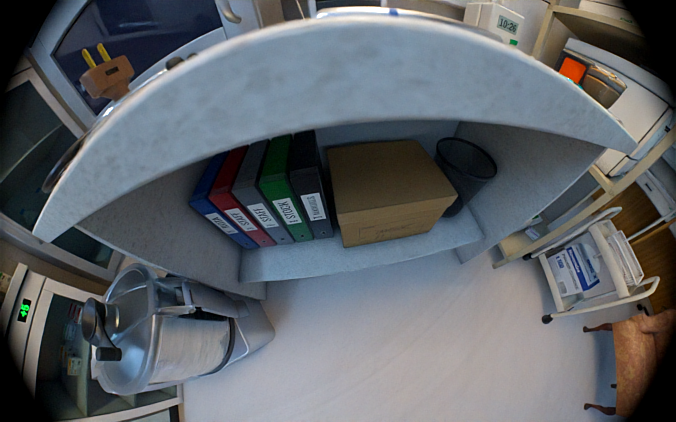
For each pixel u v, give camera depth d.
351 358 0.616
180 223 0.370
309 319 0.736
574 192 0.525
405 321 0.687
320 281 0.845
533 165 0.332
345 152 0.592
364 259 0.623
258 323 0.620
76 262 0.219
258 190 0.412
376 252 0.634
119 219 0.190
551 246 0.530
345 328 0.700
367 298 0.774
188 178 0.415
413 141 0.611
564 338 0.383
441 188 0.460
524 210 0.395
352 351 0.635
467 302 0.683
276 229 0.577
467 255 0.743
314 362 0.614
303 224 0.573
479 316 0.628
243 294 0.614
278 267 0.631
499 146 0.452
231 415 0.428
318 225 0.592
